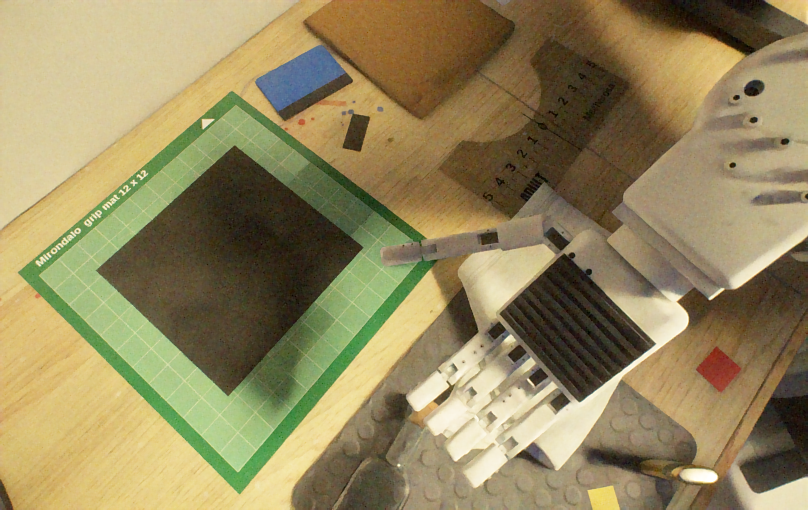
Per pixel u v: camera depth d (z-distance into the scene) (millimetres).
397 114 540
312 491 403
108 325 450
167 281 466
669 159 213
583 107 549
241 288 465
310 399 431
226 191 501
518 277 450
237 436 419
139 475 407
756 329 462
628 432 425
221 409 426
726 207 202
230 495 403
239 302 460
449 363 312
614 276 263
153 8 459
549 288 280
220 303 459
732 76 201
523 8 600
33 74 414
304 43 573
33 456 411
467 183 511
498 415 296
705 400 438
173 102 540
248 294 463
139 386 432
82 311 454
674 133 539
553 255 471
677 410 435
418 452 416
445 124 537
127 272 468
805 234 191
